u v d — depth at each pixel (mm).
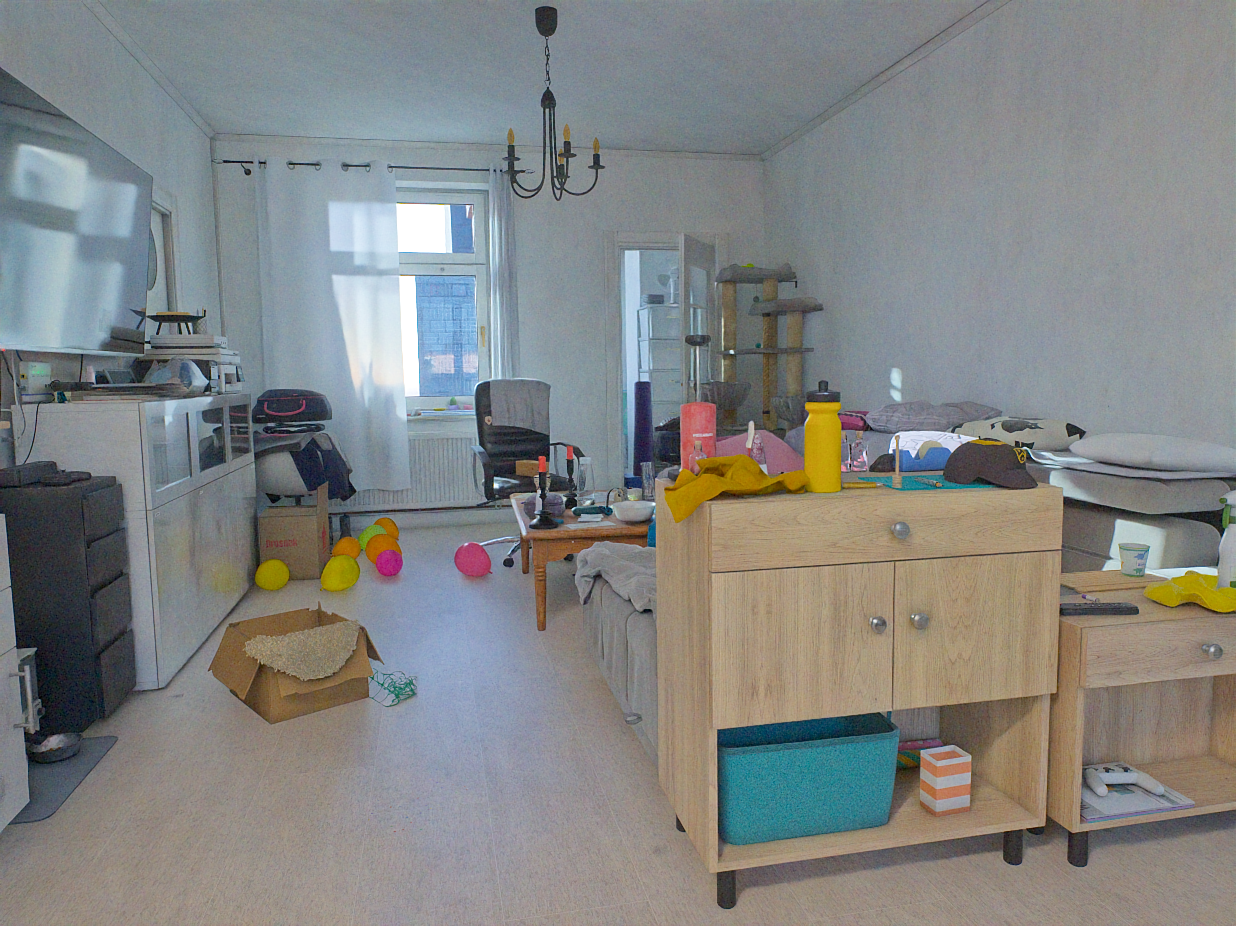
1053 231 3634
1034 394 3784
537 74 4806
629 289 8192
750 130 5987
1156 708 2146
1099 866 1914
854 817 1848
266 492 5206
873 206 5085
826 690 1733
